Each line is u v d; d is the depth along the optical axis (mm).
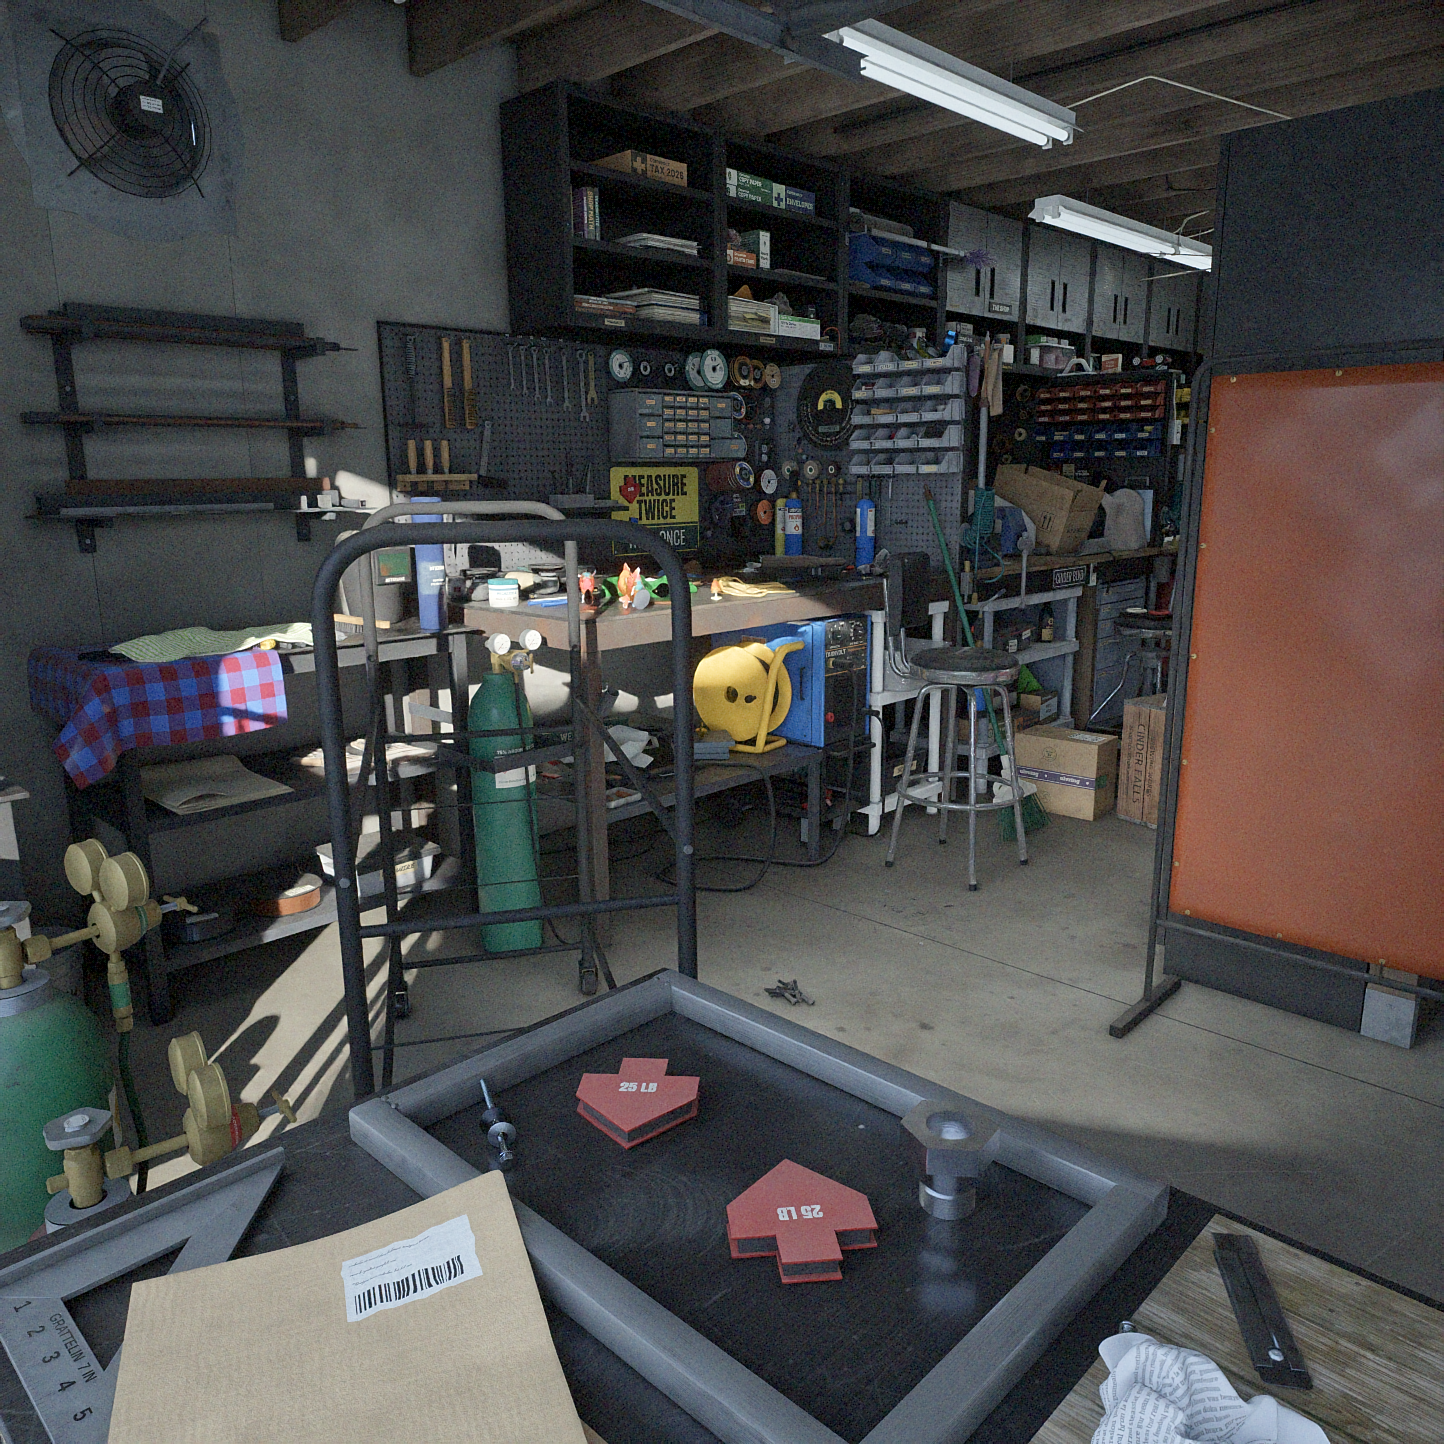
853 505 4551
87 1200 1161
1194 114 4131
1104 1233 661
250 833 3397
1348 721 2367
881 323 5189
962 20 3422
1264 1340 604
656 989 980
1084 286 5884
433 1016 2806
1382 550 2272
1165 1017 2760
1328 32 3451
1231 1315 628
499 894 3095
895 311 5157
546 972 3047
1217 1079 2478
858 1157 779
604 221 3978
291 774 3110
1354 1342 608
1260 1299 634
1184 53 3374
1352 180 2397
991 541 4366
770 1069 895
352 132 3311
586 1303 616
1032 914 3409
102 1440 549
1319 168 2436
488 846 3072
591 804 3093
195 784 2963
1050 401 5773
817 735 3852
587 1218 718
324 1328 612
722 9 2259
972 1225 707
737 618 3400
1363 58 3399
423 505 2570
